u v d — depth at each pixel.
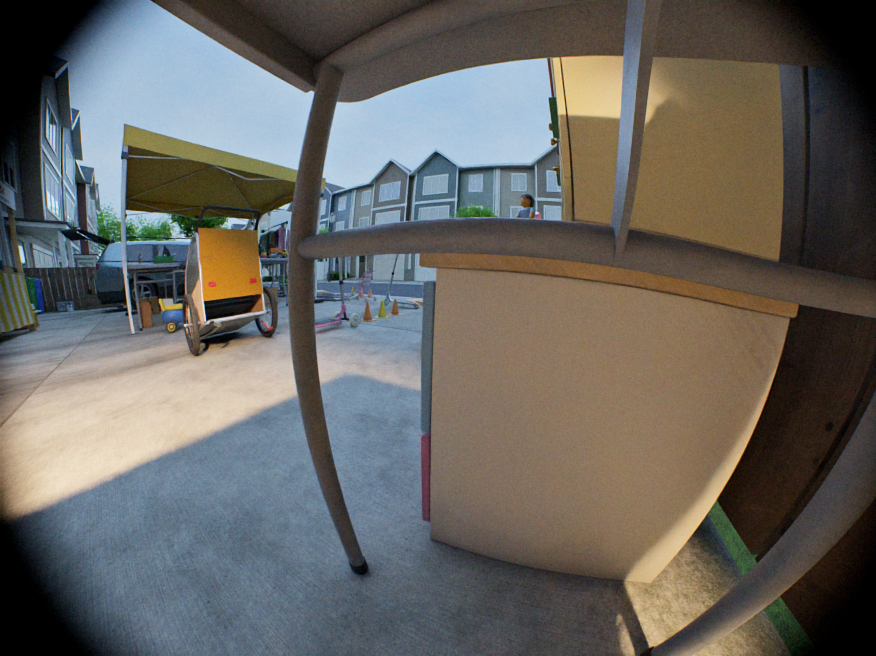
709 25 0.068
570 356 0.246
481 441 0.303
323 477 0.235
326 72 0.143
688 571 0.226
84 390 0.491
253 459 0.501
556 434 0.265
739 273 0.074
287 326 2.090
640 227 0.211
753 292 0.076
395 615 0.226
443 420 0.319
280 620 0.179
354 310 3.171
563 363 0.250
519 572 0.307
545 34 0.121
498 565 0.325
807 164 0.162
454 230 0.132
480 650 0.181
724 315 0.167
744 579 0.089
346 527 0.260
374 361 1.368
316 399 0.220
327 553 0.314
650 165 0.187
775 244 0.138
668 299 0.194
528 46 0.138
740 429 0.167
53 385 0.446
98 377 0.608
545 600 0.247
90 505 0.194
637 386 0.221
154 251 3.327
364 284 4.198
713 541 0.259
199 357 1.107
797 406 0.193
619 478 0.240
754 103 0.111
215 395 0.755
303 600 0.218
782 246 0.234
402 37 0.120
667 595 0.202
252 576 0.226
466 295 0.278
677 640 0.112
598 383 0.238
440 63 0.173
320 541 0.336
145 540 0.197
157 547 0.197
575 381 0.248
